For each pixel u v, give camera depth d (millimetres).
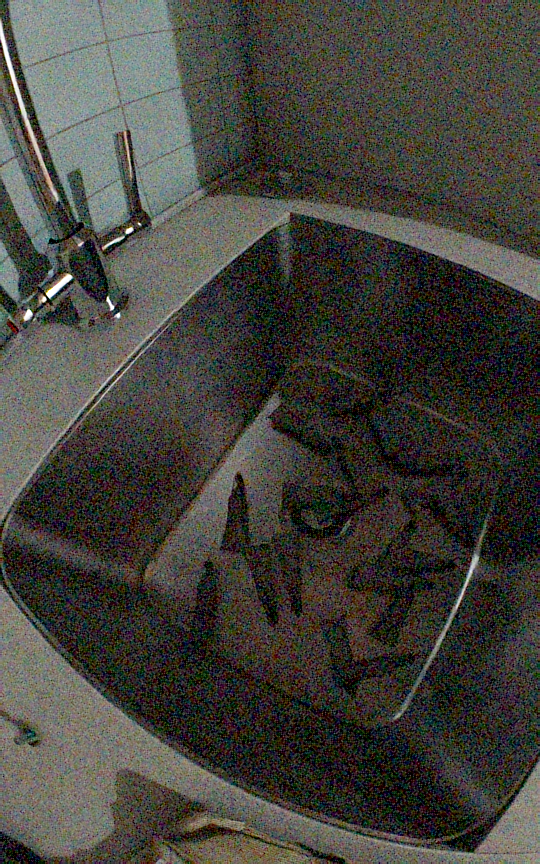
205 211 359
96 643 179
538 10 94
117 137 192
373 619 329
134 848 77
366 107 304
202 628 321
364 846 81
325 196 365
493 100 219
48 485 212
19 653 139
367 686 292
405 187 372
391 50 225
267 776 123
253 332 380
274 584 356
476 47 175
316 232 344
